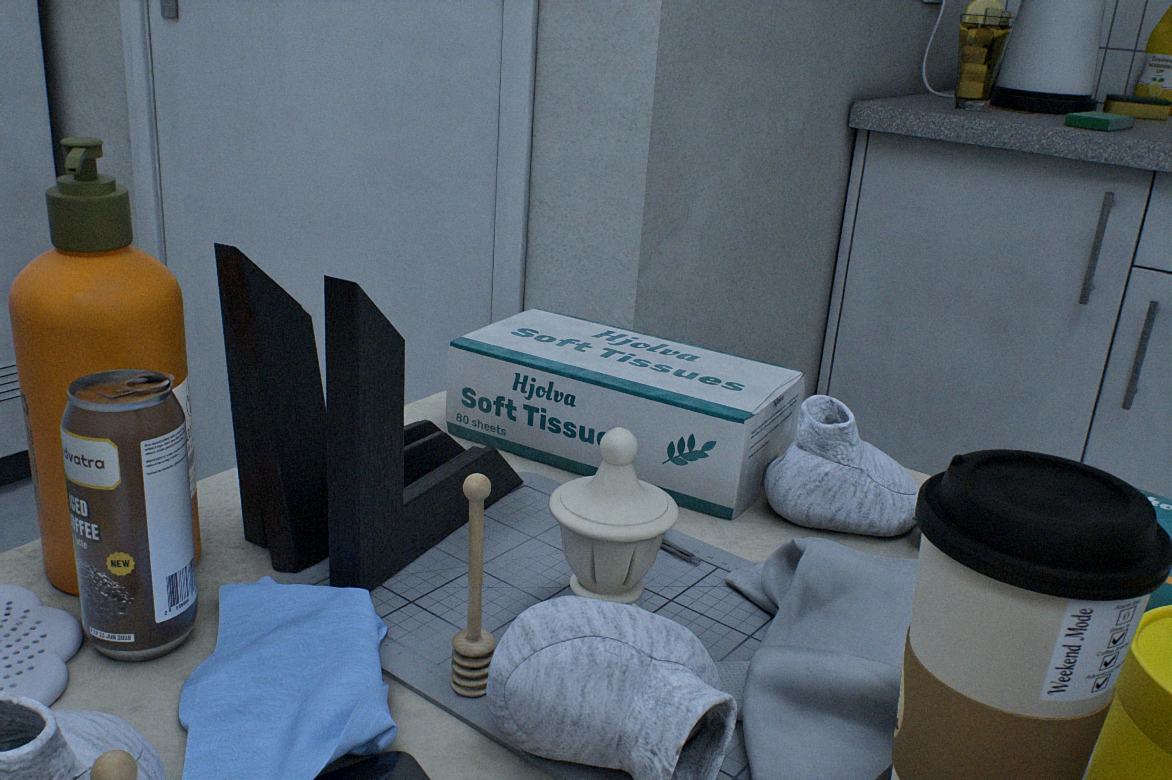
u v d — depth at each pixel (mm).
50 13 1987
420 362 1650
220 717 474
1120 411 1675
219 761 453
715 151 1447
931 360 1832
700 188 1440
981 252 1738
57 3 1966
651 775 428
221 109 1777
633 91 1304
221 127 1788
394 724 457
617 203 1359
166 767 453
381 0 1511
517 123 1406
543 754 458
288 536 589
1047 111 1795
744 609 593
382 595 582
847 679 477
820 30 1608
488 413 769
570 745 443
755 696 486
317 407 598
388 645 539
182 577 514
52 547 559
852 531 685
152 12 1819
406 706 501
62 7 1960
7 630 523
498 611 575
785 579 579
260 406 572
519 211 1441
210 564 605
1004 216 1703
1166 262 1586
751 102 1493
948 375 1822
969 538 356
